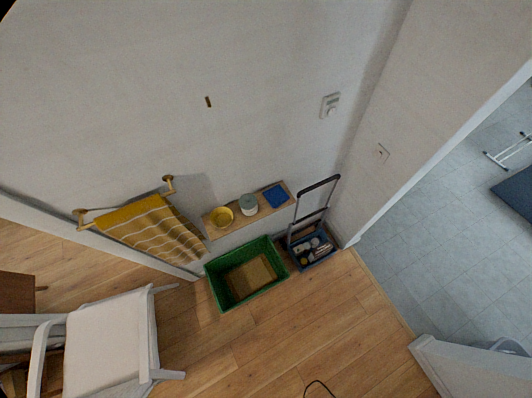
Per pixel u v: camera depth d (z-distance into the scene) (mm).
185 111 622
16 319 1301
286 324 1776
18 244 2069
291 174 1231
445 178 2487
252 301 1856
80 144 558
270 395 1561
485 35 576
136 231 813
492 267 2012
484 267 2011
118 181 705
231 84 623
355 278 1954
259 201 1163
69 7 373
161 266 1347
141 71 494
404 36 755
